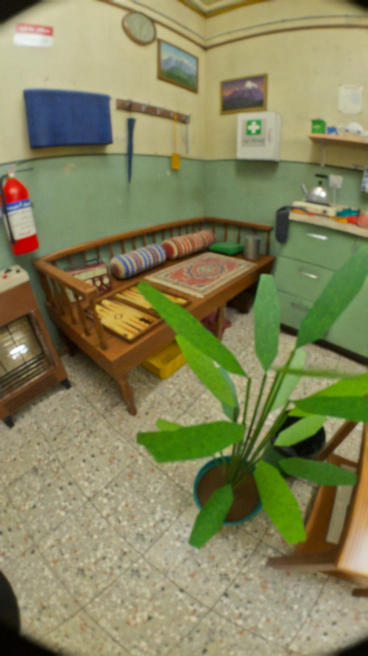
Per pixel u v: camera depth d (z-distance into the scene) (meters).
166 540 0.589
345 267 0.285
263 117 1.184
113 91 0.908
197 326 0.293
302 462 0.360
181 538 0.598
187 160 1.616
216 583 0.460
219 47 1.069
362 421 0.170
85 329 0.876
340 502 0.531
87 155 1.021
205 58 1.185
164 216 1.687
